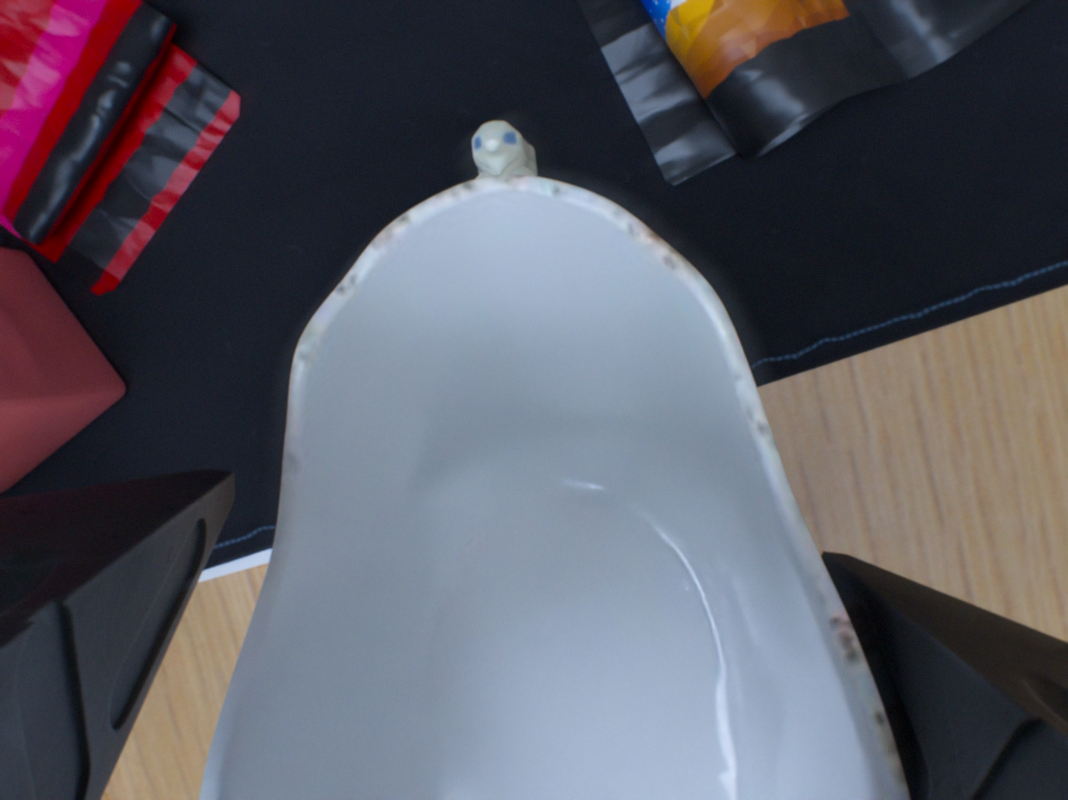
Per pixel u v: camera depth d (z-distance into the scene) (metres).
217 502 0.117
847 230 0.331
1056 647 0.102
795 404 0.338
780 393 0.339
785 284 0.335
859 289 0.332
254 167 0.353
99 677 0.084
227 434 0.362
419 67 0.343
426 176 0.346
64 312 0.356
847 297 0.333
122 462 0.367
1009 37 0.321
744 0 0.290
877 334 0.333
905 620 0.105
